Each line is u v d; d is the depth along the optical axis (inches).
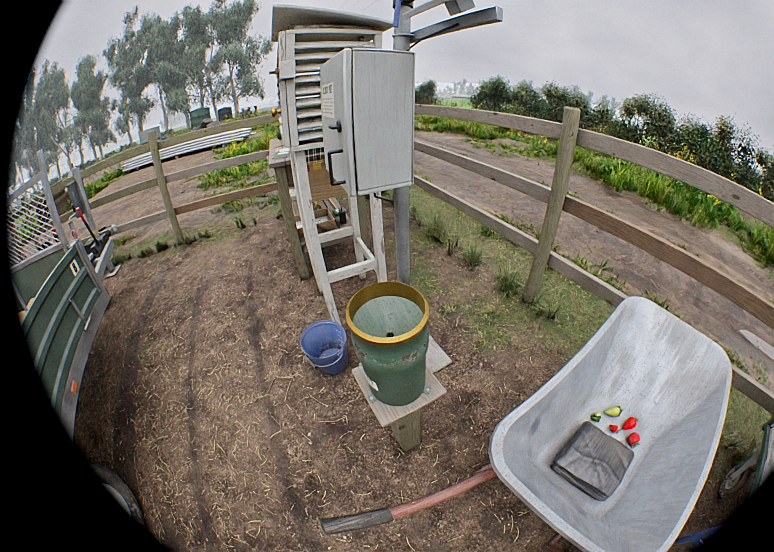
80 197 30.08
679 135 183.59
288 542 10.27
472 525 17.09
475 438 31.12
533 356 46.12
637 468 13.04
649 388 20.71
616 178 146.98
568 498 12.84
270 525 11.92
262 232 86.55
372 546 13.22
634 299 28.24
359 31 29.64
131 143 833.40
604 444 16.61
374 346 13.71
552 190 48.32
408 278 37.27
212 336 41.91
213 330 43.53
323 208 81.03
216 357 37.44
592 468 14.30
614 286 62.01
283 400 33.76
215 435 22.40
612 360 25.86
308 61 40.31
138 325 34.71
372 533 15.31
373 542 13.89
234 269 65.21
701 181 24.85
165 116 976.76
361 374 20.70
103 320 28.19
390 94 20.63
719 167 144.43
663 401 18.28
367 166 22.18
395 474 25.06
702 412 12.01
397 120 22.03
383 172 23.33
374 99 20.03
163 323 39.35
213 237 80.03
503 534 15.05
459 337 51.66
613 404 22.62
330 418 32.73
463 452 28.90
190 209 74.42
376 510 10.43
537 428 19.19
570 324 53.11
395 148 23.06
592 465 14.62
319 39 30.38
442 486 23.49
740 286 19.21
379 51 18.48
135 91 721.14
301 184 34.72
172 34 742.41
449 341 50.67
